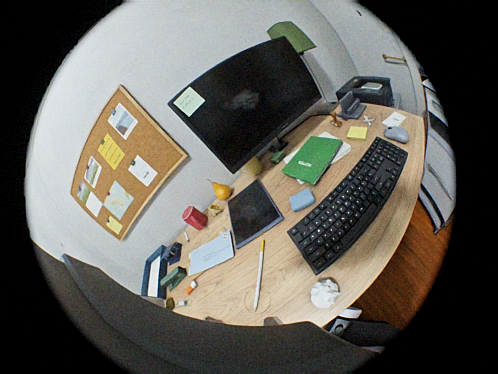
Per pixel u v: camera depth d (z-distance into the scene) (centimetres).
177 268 44.2
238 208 51.9
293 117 42.2
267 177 54.5
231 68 29.8
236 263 36.6
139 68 32.6
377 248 15.4
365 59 42.1
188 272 45.6
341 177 32.0
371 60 37.1
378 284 35.8
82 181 38.4
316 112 63.0
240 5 25.8
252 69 31.4
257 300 24.6
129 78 32.8
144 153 49.6
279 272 27.4
